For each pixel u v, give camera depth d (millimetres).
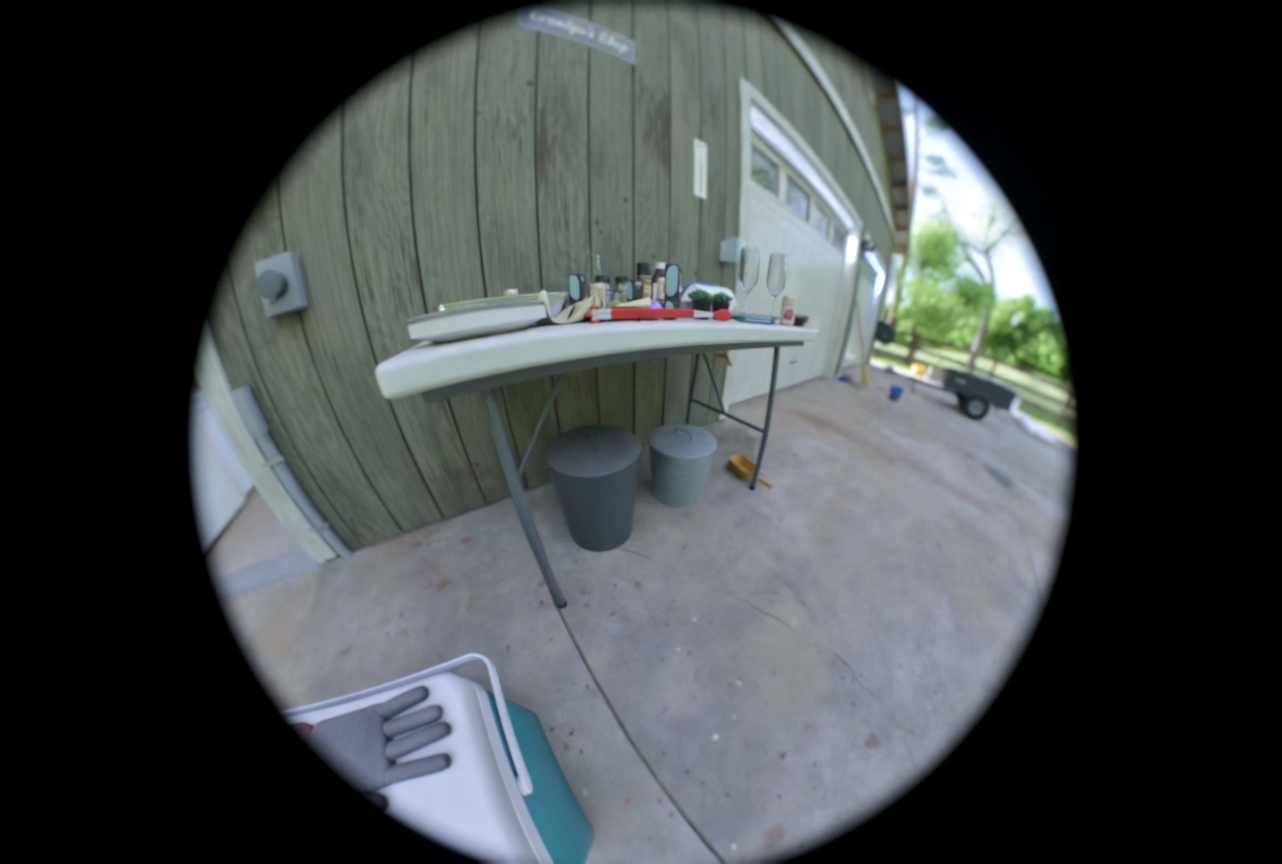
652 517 996
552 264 783
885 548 746
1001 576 462
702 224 1025
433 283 600
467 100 361
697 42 485
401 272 529
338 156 259
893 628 486
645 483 1186
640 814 236
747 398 2166
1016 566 458
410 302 583
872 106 1312
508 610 637
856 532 841
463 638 540
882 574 655
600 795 268
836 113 1093
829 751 282
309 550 576
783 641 542
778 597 662
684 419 1554
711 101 697
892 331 4097
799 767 273
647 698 453
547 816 153
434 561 750
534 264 750
